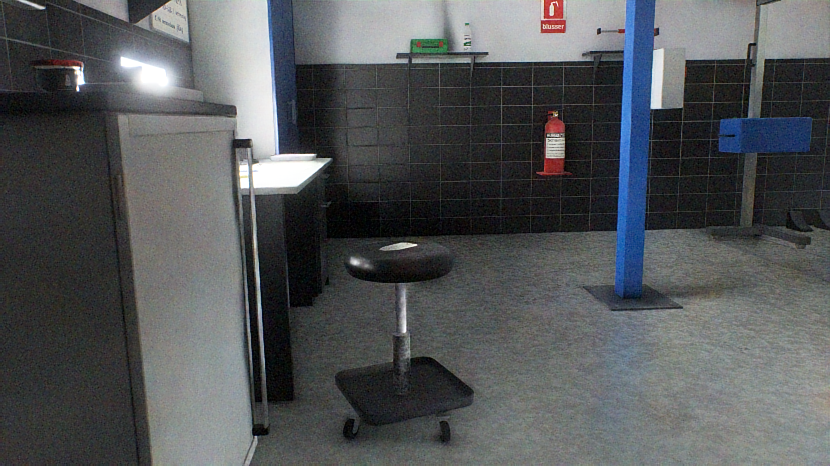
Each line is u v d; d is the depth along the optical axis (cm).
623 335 272.0
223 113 139.6
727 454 175.0
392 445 183.0
